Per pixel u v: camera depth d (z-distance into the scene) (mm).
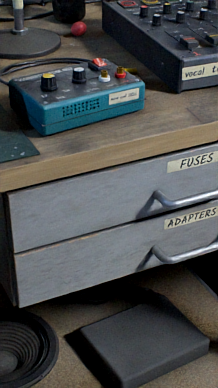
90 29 1099
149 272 1512
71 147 759
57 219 790
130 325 1312
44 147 759
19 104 806
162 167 822
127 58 990
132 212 836
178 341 1275
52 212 781
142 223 853
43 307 1413
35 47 997
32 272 813
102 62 847
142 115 829
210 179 868
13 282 825
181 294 1449
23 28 1019
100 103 791
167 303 1366
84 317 1388
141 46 955
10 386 1103
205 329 1359
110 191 804
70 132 790
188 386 1232
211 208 894
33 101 769
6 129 790
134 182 814
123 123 810
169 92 887
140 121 815
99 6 1205
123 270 880
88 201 797
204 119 820
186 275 1503
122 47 1028
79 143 767
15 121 814
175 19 981
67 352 1304
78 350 1309
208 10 1033
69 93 782
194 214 886
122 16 999
